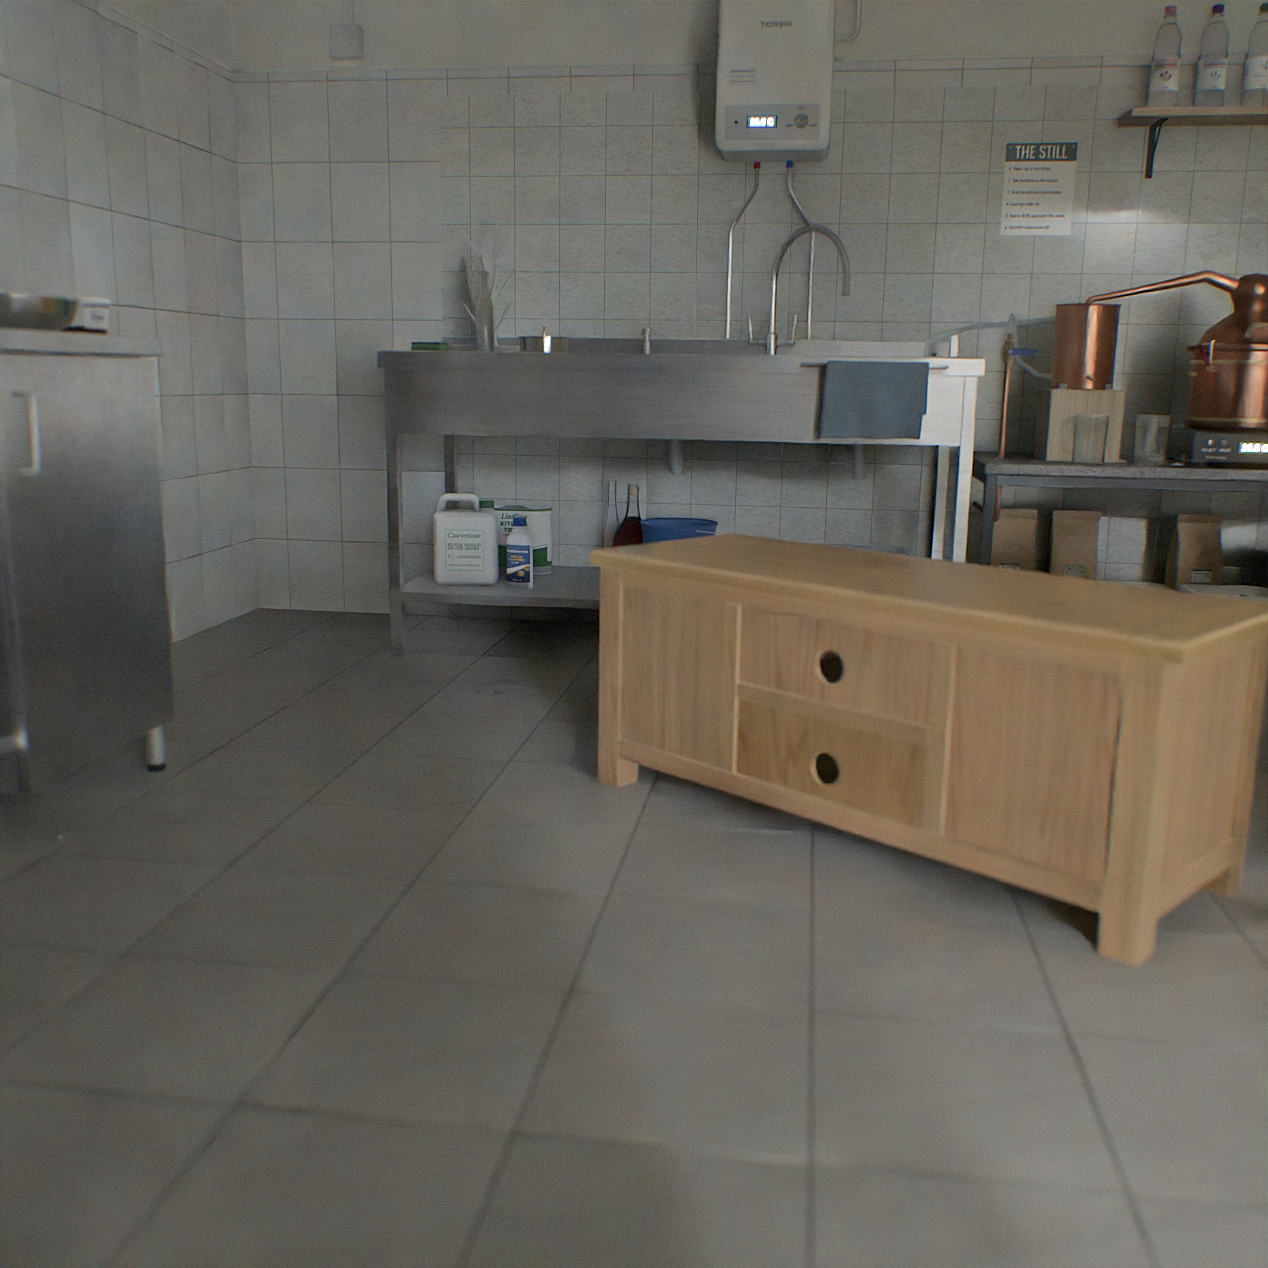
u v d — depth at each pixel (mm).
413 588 3728
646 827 2342
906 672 2034
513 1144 1374
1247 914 1998
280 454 4312
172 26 3684
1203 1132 1414
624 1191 1297
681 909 1984
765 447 4066
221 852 2190
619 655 2511
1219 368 3375
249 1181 1303
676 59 3873
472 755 2768
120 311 3474
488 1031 1607
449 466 4170
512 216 4036
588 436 3485
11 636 2093
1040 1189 1310
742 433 3422
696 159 3920
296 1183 1301
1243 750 2013
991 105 3768
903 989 1734
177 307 3782
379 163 4067
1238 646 1915
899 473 4022
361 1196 1282
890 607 2027
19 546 2086
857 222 3888
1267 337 3323
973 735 1961
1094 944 1883
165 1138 1374
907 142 3822
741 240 3949
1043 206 3800
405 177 4063
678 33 3857
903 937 1896
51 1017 1626
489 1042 1581
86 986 1709
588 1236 1228
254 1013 1643
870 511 4059
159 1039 1576
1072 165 3766
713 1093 1476
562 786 2569
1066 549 3789
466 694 3293
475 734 2928
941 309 3904
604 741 2577
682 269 3992
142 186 3559
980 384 3932
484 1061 1537
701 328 4020
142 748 2782
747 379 3392
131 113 3487
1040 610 1928
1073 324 3435
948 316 3905
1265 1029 1642
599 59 3905
